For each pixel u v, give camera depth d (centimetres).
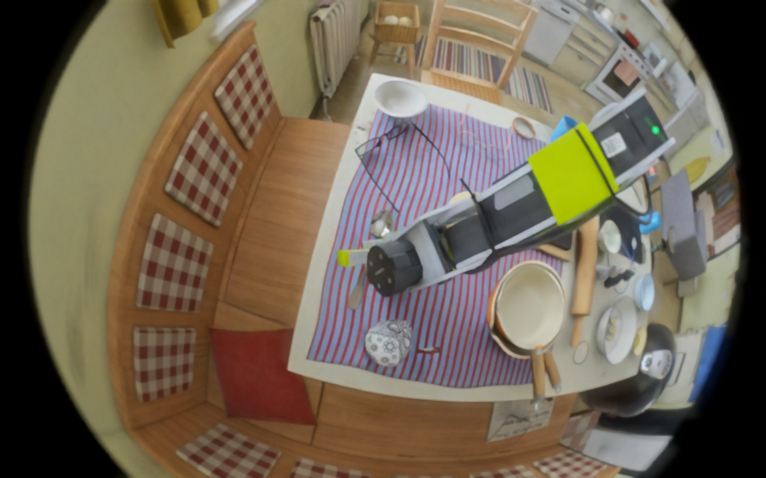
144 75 28.2
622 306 49.1
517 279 50.3
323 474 46.3
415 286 33.0
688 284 111.3
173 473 17.4
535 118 164.3
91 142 19.5
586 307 45.9
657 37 70.2
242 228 85.5
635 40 97.9
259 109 76.4
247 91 65.3
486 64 176.8
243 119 69.0
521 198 24.1
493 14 152.1
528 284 50.7
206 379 67.8
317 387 72.4
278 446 57.1
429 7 164.5
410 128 61.1
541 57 174.1
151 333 39.7
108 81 17.9
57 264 11.9
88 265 22.9
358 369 45.9
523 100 168.4
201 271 63.7
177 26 25.6
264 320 77.3
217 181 64.8
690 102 72.2
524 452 64.9
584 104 180.9
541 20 135.7
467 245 27.8
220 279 79.0
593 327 49.8
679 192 98.3
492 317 43.3
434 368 46.5
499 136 62.6
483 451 66.3
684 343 53.6
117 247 32.0
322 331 47.4
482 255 27.1
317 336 47.1
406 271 29.9
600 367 46.3
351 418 69.8
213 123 55.1
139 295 36.9
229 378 62.2
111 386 21.6
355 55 166.0
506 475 47.3
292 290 80.9
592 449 81.8
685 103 84.3
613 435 70.7
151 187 40.0
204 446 35.9
